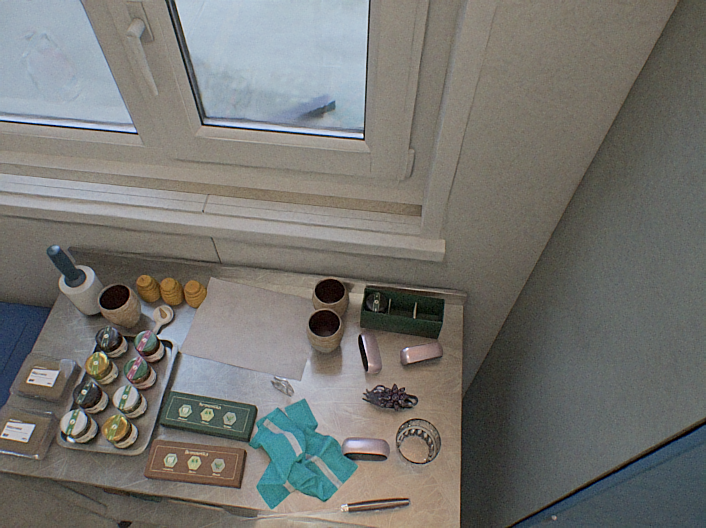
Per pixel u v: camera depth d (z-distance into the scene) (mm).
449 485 1093
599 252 822
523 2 698
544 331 1047
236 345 1266
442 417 1169
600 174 853
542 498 953
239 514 1178
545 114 840
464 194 1017
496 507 1259
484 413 1500
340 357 1248
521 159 924
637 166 726
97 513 1617
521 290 1253
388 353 1252
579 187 942
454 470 1109
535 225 1063
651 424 617
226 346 1265
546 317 1045
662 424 594
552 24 718
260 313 1312
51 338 1282
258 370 1231
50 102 3030
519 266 1186
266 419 1158
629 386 679
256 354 1253
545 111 835
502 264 1189
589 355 816
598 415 761
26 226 1336
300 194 1205
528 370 1125
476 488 1495
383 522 1057
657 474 632
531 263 1170
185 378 1224
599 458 742
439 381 1214
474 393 1675
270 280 1346
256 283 1360
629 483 679
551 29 724
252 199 1198
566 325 930
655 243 654
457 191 1013
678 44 652
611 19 701
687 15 639
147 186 1222
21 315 1614
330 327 1257
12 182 1234
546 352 1021
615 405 712
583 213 908
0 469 1119
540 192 985
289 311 1314
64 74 3163
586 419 801
